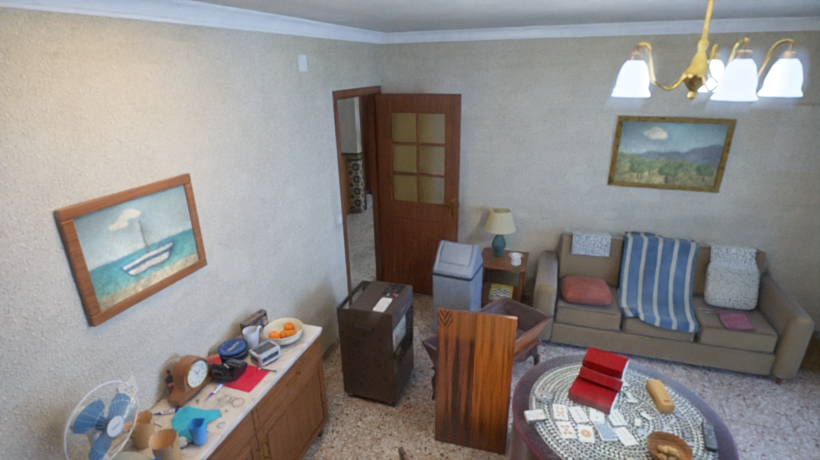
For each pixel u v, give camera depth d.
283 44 2.681
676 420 1.959
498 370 2.541
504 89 3.859
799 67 1.355
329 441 2.837
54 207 1.528
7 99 1.361
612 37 3.462
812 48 3.089
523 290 4.382
